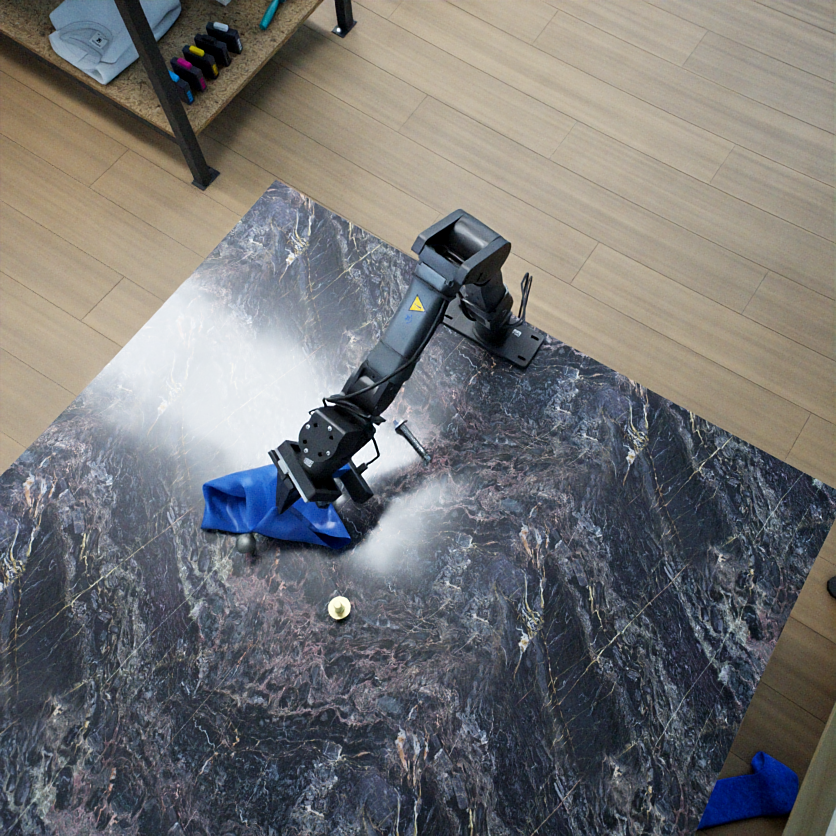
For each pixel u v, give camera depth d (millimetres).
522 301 1483
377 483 1362
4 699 1235
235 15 2549
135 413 1409
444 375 1442
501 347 1453
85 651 1259
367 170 2586
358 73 2733
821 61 2748
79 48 2468
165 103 2243
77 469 1370
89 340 2342
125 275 2426
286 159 2598
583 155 2612
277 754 1204
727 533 1335
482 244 1077
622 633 1272
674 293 2418
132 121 2642
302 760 1201
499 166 2595
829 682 2004
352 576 1302
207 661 1253
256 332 1472
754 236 2495
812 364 2329
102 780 1194
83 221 2496
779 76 2727
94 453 1381
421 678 1244
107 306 2386
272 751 1206
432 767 1198
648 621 1279
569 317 2386
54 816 1179
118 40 2418
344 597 1289
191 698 1233
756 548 1326
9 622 1276
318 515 1318
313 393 1426
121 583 1298
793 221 2515
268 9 2521
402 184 2566
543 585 1299
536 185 2568
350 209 2528
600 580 1303
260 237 1551
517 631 1271
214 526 1312
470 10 2840
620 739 1215
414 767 1198
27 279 2416
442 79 2727
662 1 2853
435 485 1361
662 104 2689
